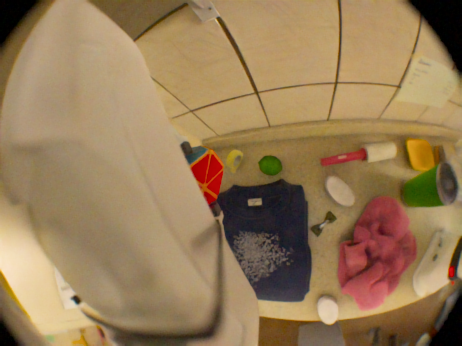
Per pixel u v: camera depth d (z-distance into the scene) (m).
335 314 0.233
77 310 0.113
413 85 0.098
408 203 0.202
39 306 0.057
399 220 0.194
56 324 0.066
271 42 0.152
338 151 0.341
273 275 0.314
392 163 0.257
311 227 0.343
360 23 0.068
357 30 0.082
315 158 0.368
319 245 0.324
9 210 0.060
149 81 0.064
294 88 0.238
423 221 0.174
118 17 0.089
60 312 0.084
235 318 0.056
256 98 0.282
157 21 0.115
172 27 0.129
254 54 0.178
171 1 0.088
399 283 0.175
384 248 0.210
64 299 0.099
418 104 0.128
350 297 0.246
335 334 0.561
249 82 0.239
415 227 0.189
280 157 0.413
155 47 0.158
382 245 0.214
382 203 0.239
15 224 0.066
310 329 0.758
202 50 0.174
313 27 0.109
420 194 0.149
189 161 0.111
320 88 0.222
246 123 0.380
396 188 0.244
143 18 0.104
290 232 0.324
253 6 0.099
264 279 0.320
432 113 0.111
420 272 0.133
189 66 0.205
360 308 0.199
